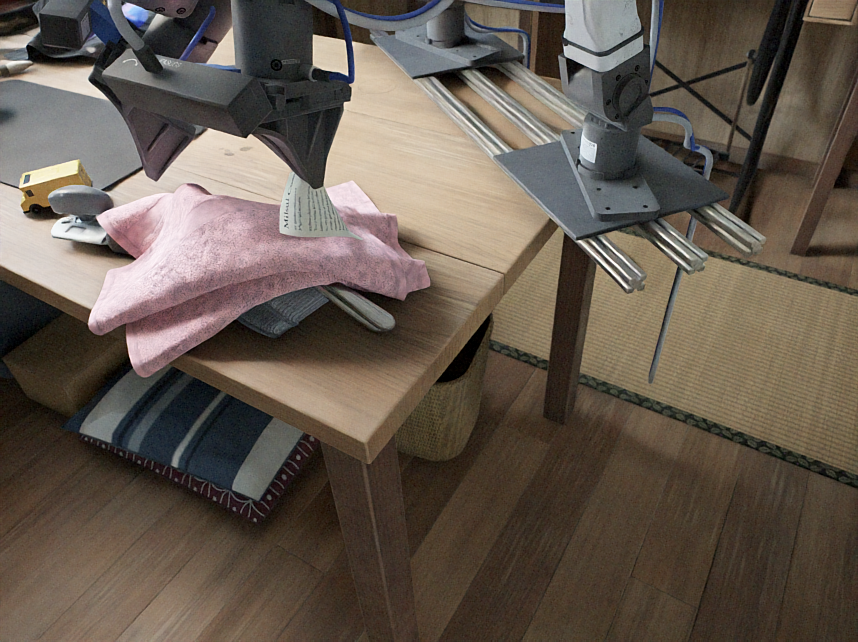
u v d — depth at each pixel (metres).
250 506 1.256
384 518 0.693
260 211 0.615
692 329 1.639
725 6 2.001
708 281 1.779
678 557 1.195
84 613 1.157
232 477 1.231
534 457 1.372
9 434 1.470
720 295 1.733
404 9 2.246
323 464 1.378
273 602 1.159
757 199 2.085
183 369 0.624
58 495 1.344
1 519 1.306
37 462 1.409
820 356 1.554
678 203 0.714
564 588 1.159
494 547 1.223
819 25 1.905
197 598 1.170
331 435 0.543
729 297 1.726
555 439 1.405
